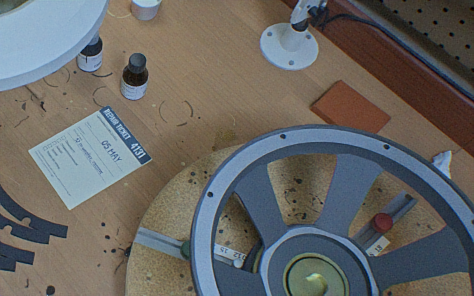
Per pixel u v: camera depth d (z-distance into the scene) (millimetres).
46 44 483
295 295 690
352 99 908
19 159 874
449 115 869
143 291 738
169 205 791
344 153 691
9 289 785
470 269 628
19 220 830
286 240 715
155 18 997
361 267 701
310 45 964
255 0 1016
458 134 875
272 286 694
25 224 827
